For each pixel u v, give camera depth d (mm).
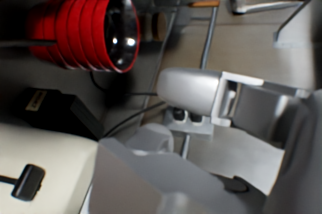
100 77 651
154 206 62
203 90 128
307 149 56
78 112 430
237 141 573
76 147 300
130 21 437
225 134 588
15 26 411
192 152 583
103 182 80
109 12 428
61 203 266
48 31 372
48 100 414
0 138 321
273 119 104
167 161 79
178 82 131
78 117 431
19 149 305
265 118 108
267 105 107
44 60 411
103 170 80
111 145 83
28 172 253
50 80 491
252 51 701
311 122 65
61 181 276
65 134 324
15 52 415
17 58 419
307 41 672
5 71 401
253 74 660
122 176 72
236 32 754
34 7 395
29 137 316
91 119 466
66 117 438
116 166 75
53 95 418
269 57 677
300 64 644
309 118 69
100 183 82
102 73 658
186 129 569
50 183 274
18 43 219
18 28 416
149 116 664
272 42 703
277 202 53
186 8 869
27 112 411
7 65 403
